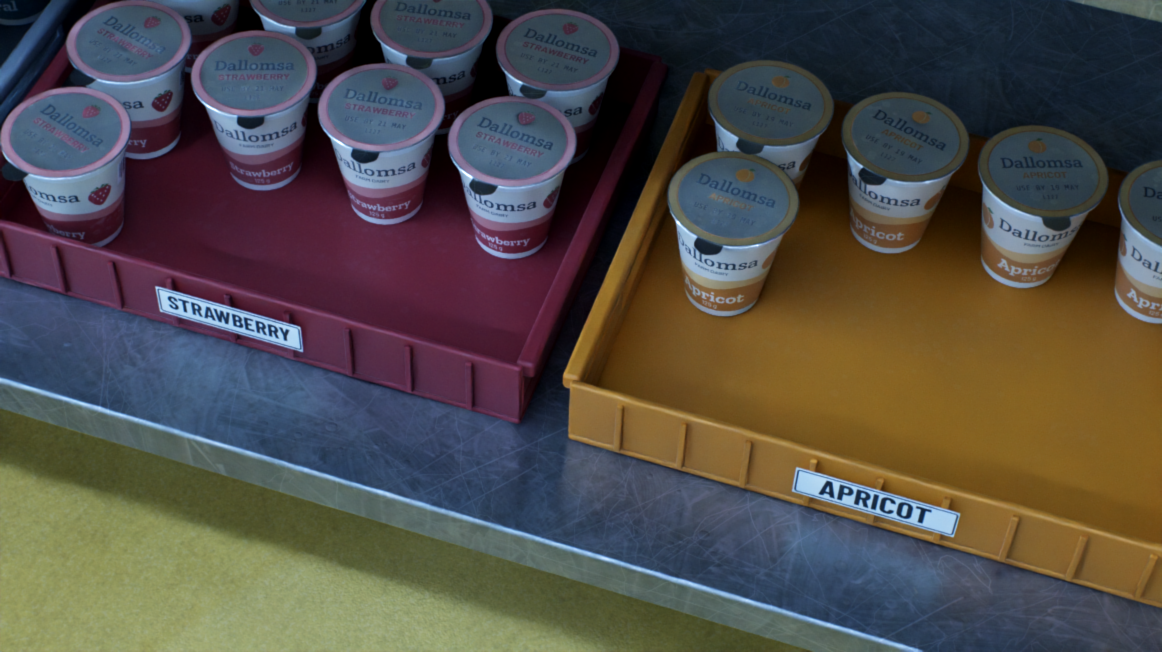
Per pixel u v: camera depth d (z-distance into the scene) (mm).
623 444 1160
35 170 1182
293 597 1383
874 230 1248
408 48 1254
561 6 1410
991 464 1164
